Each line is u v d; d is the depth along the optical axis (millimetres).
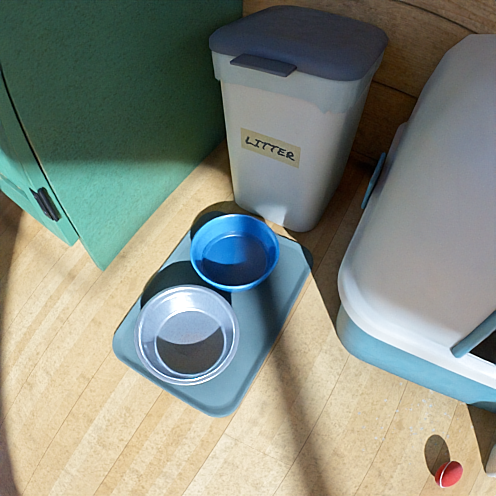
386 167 413
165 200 581
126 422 368
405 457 345
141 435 360
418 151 235
